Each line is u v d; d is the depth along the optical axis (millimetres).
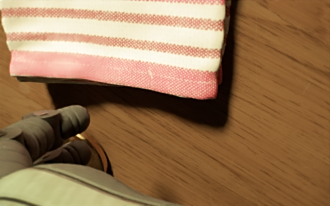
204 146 240
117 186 58
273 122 212
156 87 203
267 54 192
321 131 204
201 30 177
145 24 197
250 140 224
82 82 229
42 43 219
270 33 186
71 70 218
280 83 198
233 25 190
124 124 255
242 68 201
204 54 182
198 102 223
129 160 272
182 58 189
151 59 202
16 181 57
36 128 129
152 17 193
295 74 192
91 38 212
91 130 270
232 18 189
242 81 205
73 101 261
